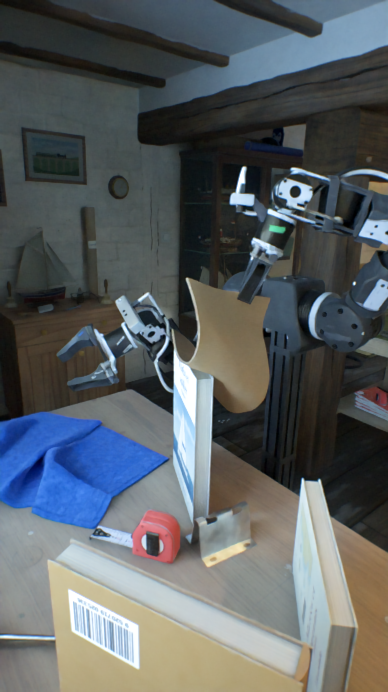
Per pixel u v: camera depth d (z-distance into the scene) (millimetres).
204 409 706
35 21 1900
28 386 2554
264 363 774
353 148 1838
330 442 2384
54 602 341
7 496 798
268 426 1090
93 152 2883
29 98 2564
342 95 1821
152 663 305
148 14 1804
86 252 3025
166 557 675
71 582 324
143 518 685
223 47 2159
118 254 3184
